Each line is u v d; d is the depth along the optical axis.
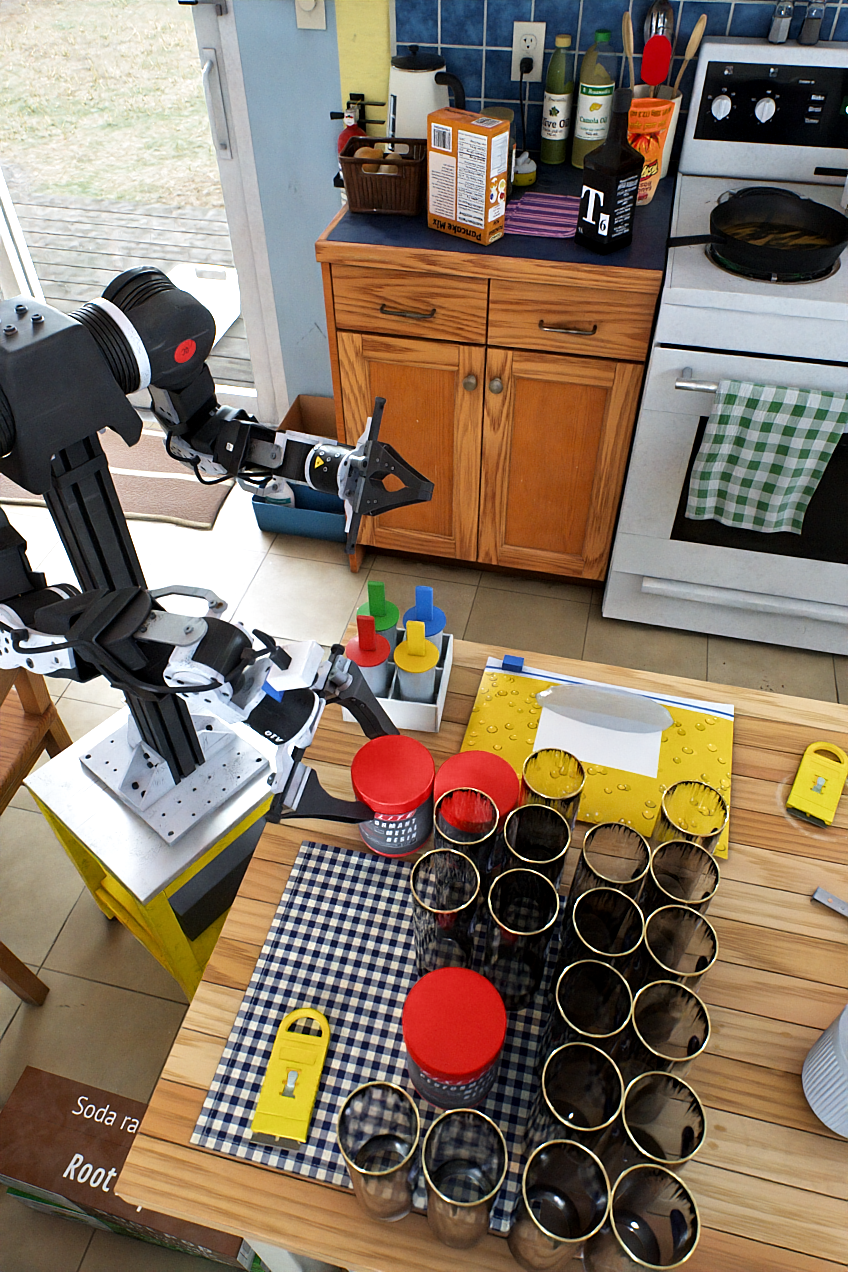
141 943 1.589
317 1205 0.638
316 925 0.784
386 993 0.742
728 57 1.817
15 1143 1.245
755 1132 0.667
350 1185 0.645
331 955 0.765
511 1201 0.637
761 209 1.751
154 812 1.349
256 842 1.571
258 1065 0.703
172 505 2.633
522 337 1.817
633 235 1.768
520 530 2.194
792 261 1.578
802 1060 0.702
